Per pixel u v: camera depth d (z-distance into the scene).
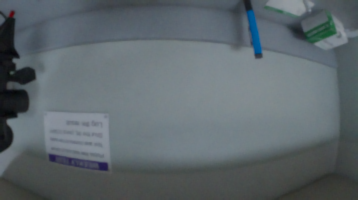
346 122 0.316
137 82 0.302
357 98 0.268
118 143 0.291
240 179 0.305
